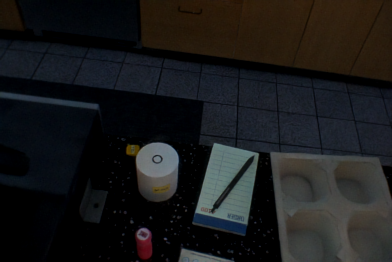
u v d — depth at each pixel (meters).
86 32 1.879
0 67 1.834
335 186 0.668
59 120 0.605
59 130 0.592
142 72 1.955
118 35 1.888
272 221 0.659
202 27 1.832
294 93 2.020
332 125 1.908
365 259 0.633
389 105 2.072
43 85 1.796
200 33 1.859
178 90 1.909
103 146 0.697
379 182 0.697
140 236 0.534
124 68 1.955
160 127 1.736
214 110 1.857
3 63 1.855
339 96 2.058
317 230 0.649
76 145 0.579
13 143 0.564
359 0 1.689
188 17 1.792
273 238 0.638
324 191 0.672
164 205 0.649
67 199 0.523
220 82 1.991
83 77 1.872
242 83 2.010
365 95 2.099
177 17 1.794
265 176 0.718
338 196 0.655
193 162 0.715
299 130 1.854
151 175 0.593
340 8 1.725
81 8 1.774
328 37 1.849
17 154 0.420
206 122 1.800
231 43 1.899
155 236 0.610
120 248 0.589
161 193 0.632
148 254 0.572
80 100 1.771
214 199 0.661
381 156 1.821
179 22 1.815
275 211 0.672
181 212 0.645
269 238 0.637
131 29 1.859
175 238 0.613
